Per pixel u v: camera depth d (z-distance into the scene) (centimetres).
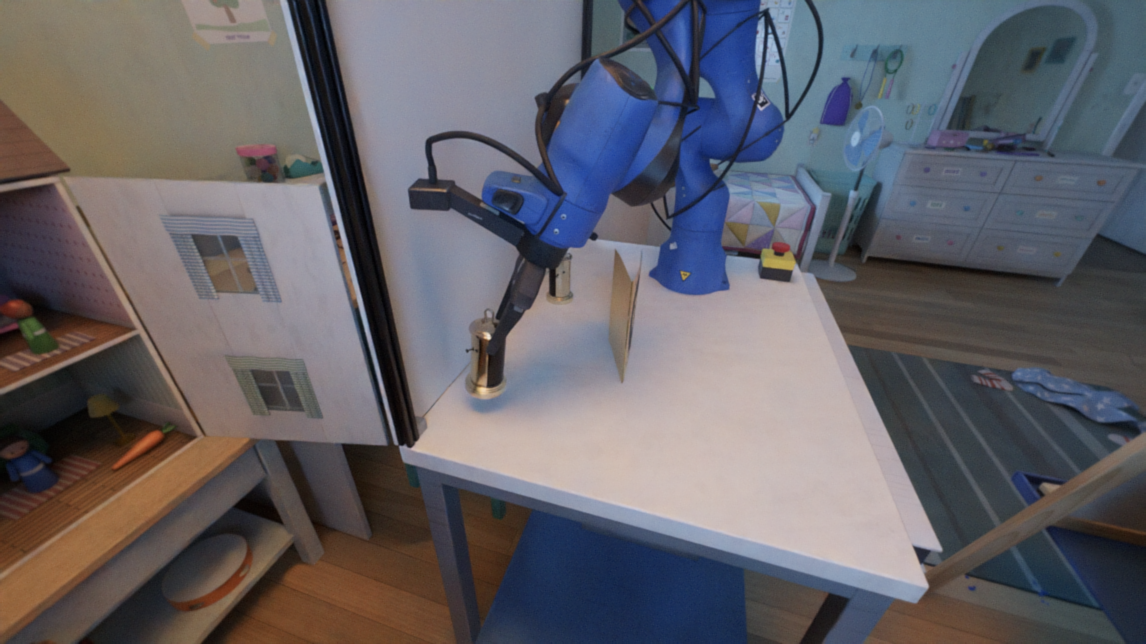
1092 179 258.0
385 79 43.4
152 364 80.7
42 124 86.6
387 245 47.7
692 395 65.9
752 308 90.8
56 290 78.0
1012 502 139.8
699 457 55.3
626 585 92.6
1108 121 277.1
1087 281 298.9
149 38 100.4
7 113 61.9
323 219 65.7
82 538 71.0
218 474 87.5
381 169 44.9
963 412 177.1
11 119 62.0
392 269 49.1
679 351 76.2
